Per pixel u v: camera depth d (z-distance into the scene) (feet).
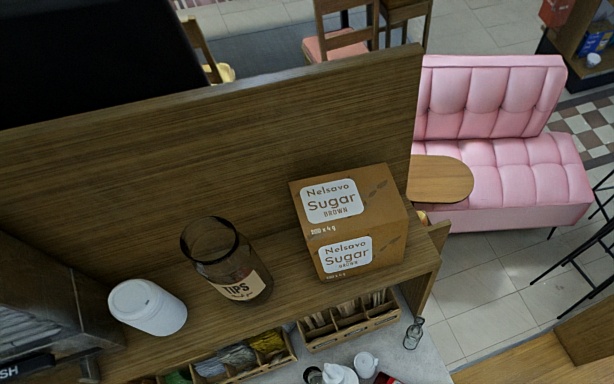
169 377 2.226
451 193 4.423
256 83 1.095
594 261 6.615
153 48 1.109
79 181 1.136
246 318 1.633
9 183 1.054
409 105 1.398
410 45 1.208
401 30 8.301
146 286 1.397
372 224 1.388
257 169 1.381
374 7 4.885
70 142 1.020
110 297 1.371
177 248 1.604
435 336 5.872
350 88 1.226
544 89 4.650
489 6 8.894
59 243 1.320
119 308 1.367
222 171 1.323
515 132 5.226
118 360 1.526
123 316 1.355
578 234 6.790
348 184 1.443
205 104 1.077
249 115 1.166
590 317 5.085
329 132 1.360
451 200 4.387
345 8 4.730
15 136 0.961
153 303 1.394
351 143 1.456
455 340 5.876
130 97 1.226
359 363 2.315
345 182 1.446
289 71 1.123
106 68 1.111
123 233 1.400
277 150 1.338
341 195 1.421
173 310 1.509
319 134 1.349
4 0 0.892
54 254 1.357
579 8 7.045
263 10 8.180
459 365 5.739
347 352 2.603
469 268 6.354
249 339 2.337
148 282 1.429
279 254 1.755
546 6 6.700
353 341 2.635
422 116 4.754
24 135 0.965
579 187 5.257
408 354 2.635
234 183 1.398
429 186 4.432
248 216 1.602
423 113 4.723
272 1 8.306
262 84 1.095
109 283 1.632
